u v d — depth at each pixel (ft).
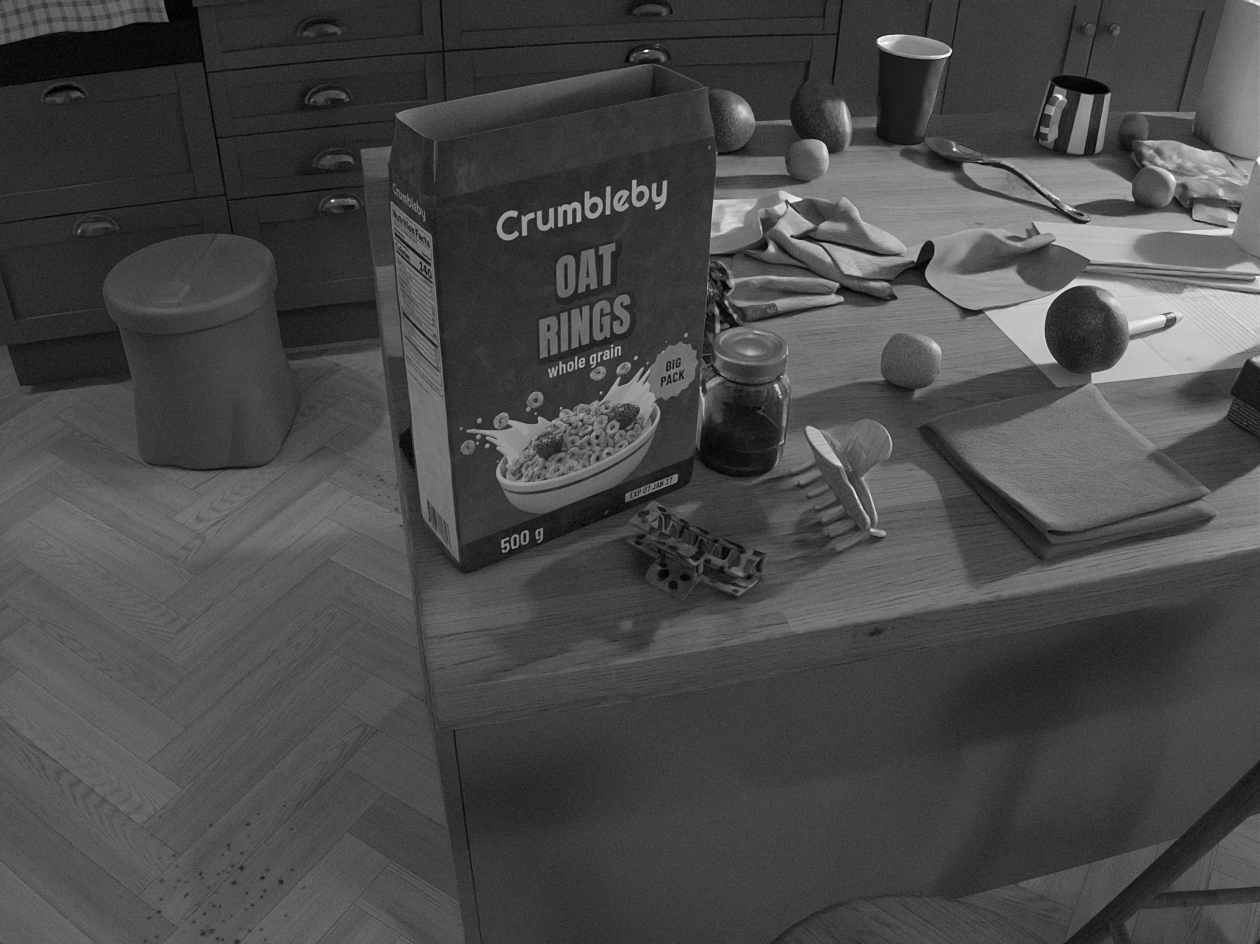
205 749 5.737
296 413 8.205
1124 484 2.680
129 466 7.660
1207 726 4.729
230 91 7.331
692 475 2.727
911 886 4.930
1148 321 3.318
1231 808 3.576
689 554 2.378
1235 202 4.134
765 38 7.967
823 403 2.990
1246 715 4.768
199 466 7.578
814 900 4.787
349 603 6.641
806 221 3.671
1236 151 4.689
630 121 2.030
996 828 4.790
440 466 2.304
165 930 4.887
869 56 8.256
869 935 2.689
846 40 8.109
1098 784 4.785
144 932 4.871
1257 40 4.398
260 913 4.991
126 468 7.641
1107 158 4.554
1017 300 3.471
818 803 4.299
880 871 4.768
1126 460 2.759
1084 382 3.112
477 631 2.298
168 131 7.387
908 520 2.608
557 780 3.822
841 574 2.456
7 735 5.735
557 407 2.310
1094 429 2.864
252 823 5.385
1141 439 2.832
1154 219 4.063
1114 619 4.029
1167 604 4.059
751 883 4.563
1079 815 4.922
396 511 7.331
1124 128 4.583
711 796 4.096
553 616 2.337
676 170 2.146
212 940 4.864
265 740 5.803
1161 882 3.950
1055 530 2.494
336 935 4.923
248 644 6.350
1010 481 2.676
